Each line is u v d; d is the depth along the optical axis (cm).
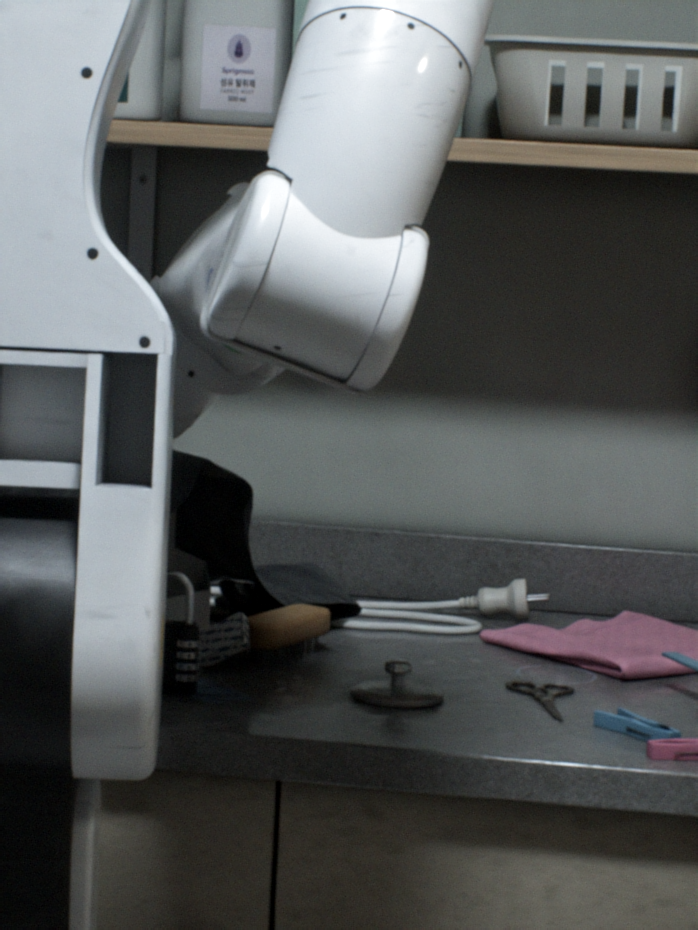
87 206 128.4
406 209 117.7
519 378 205.8
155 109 194.7
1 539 127.7
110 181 208.5
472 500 207.7
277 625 178.7
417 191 118.1
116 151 208.1
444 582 207.5
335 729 161.9
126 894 164.0
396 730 162.5
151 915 163.9
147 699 126.5
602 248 203.4
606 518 206.2
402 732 162.1
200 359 159.3
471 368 206.2
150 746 128.5
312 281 115.1
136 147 199.2
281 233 115.0
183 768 160.1
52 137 127.8
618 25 200.8
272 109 191.9
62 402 132.9
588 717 169.1
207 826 162.6
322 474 209.2
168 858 163.3
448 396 206.8
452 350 206.2
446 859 160.5
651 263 202.9
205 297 120.9
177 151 207.4
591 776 156.3
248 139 184.0
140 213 207.8
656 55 182.8
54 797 131.6
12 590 126.1
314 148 116.7
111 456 138.5
